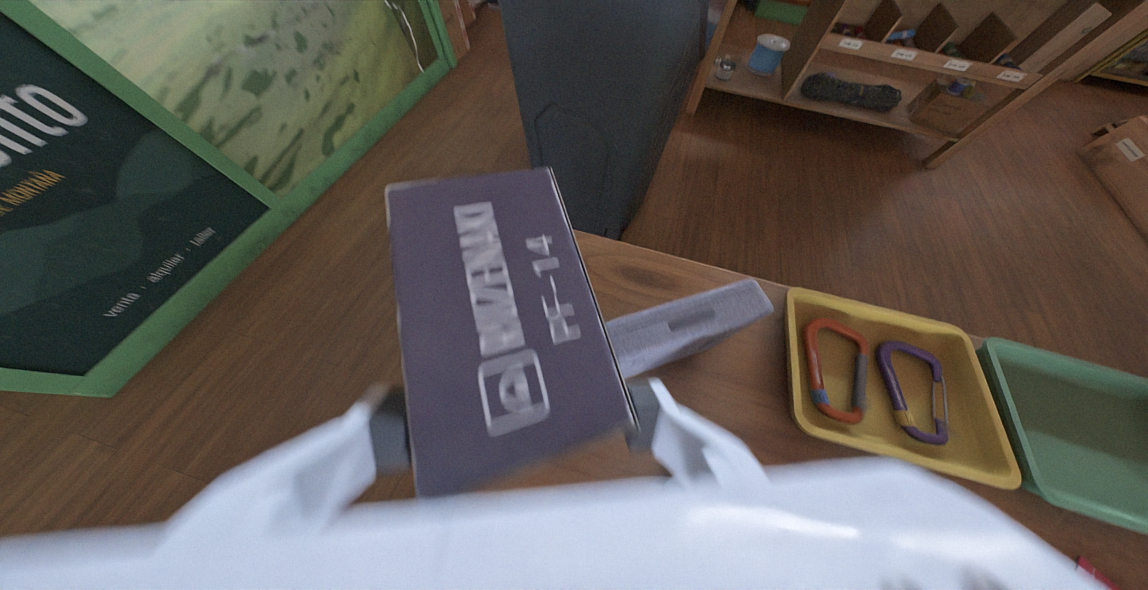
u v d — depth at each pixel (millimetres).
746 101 2150
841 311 294
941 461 225
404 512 923
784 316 291
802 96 1854
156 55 921
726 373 268
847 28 1605
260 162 1238
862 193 1757
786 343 277
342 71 1442
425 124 1806
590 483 222
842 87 1794
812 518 53
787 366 267
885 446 227
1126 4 1221
